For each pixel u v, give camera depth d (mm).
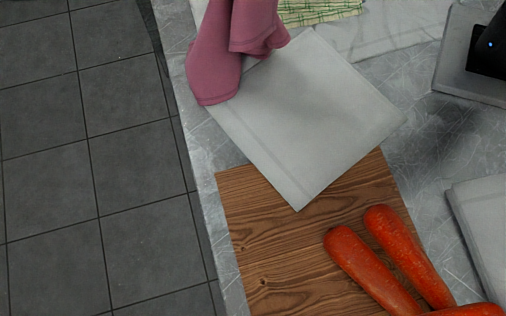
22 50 1743
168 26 666
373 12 666
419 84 615
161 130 1586
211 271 1384
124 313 1342
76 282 1382
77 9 1818
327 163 567
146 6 1082
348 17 664
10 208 1484
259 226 540
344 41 646
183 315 1335
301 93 609
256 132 587
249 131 588
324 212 544
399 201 547
